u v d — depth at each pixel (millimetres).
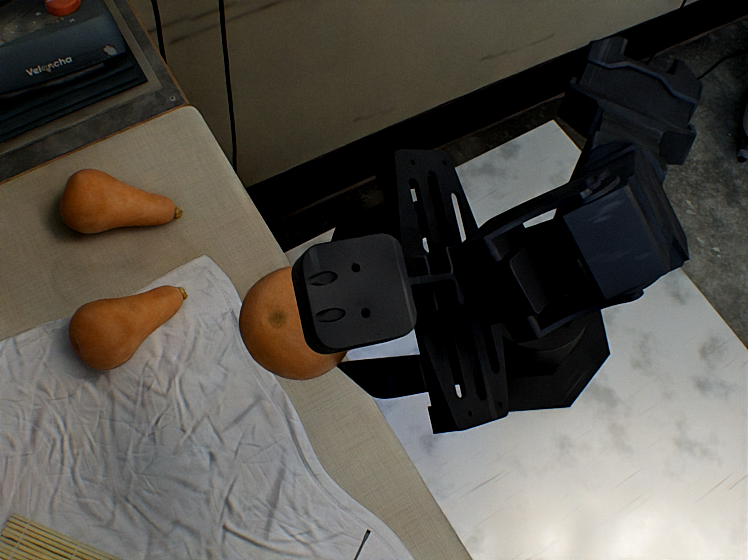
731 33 2335
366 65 1655
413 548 758
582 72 669
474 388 452
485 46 1818
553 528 930
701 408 1008
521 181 1147
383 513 771
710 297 1918
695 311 1071
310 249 374
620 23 2041
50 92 981
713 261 1965
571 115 621
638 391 1014
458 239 469
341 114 1747
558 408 998
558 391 998
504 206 1127
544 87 2096
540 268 399
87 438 784
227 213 911
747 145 2019
